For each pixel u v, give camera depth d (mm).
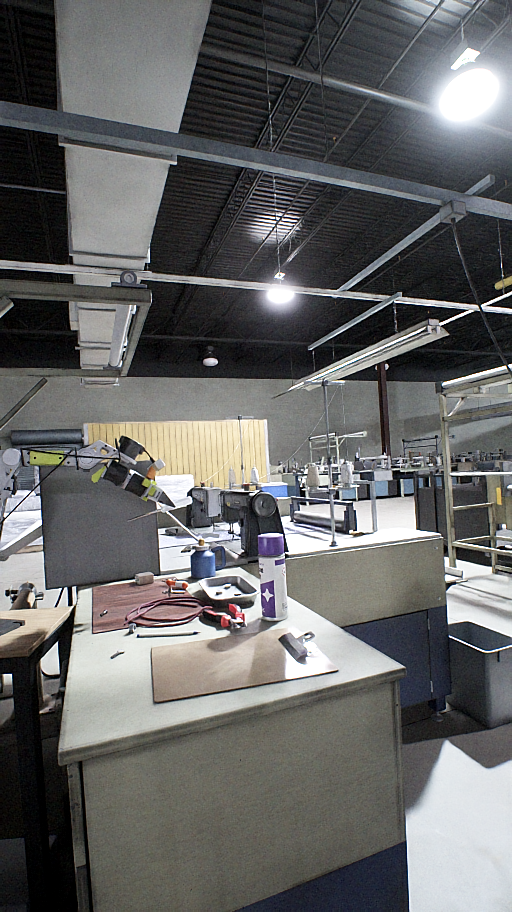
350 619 1899
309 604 1835
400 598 1990
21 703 964
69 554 1537
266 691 711
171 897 627
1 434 17200
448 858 1339
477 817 1490
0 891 1045
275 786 687
